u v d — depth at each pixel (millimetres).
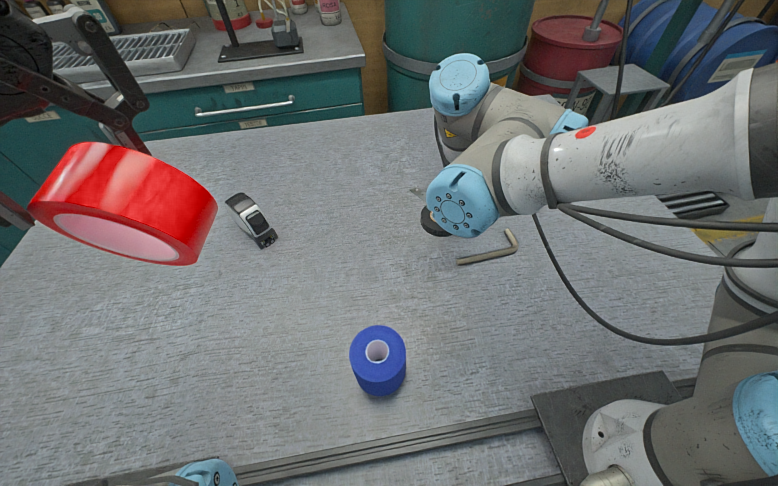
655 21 1560
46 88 183
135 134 234
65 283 559
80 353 477
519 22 1070
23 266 587
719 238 1623
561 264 548
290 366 453
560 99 1510
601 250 563
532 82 1530
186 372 453
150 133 1111
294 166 750
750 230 151
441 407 413
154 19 1346
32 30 170
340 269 557
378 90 1773
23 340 493
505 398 417
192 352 471
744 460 205
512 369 440
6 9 162
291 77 1065
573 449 358
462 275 540
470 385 429
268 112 1138
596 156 188
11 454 396
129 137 232
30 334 499
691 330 466
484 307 501
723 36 1342
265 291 534
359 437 395
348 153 775
